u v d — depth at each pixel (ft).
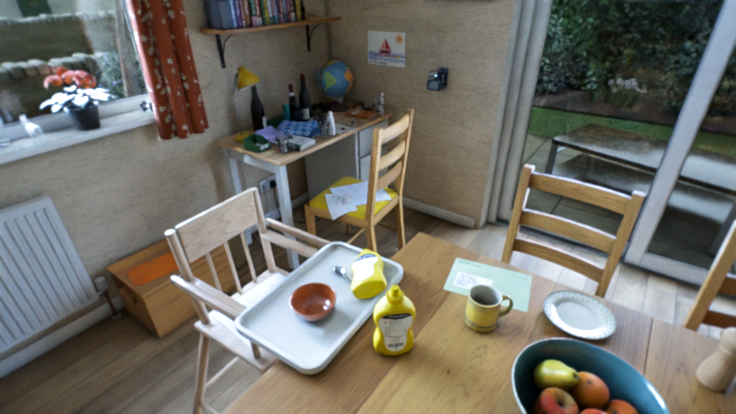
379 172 9.281
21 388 5.645
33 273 5.579
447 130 8.402
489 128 7.824
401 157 7.125
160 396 5.497
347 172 8.805
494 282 3.762
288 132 7.353
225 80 7.401
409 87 8.513
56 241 5.695
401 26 8.029
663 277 7.467
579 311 3.404
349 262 4.008
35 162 5.423
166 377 5.761
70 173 5.800
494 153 8.222
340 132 7.715
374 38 8.516
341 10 8.719
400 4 7.844
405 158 7.135
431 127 8.605
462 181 8.712
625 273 7.587
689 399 2.702
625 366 2.599
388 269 3.900
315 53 9.053
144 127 6.461
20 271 5.446
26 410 5.351
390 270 3.886
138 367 5.920
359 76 9.181
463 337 3.202
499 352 3.068
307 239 4.343
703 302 3.818
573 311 3.405
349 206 7.026
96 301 6.658
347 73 8.529
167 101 6.353
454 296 3.617
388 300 2.823
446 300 3.574
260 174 8.779
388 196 7.351
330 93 8.659
